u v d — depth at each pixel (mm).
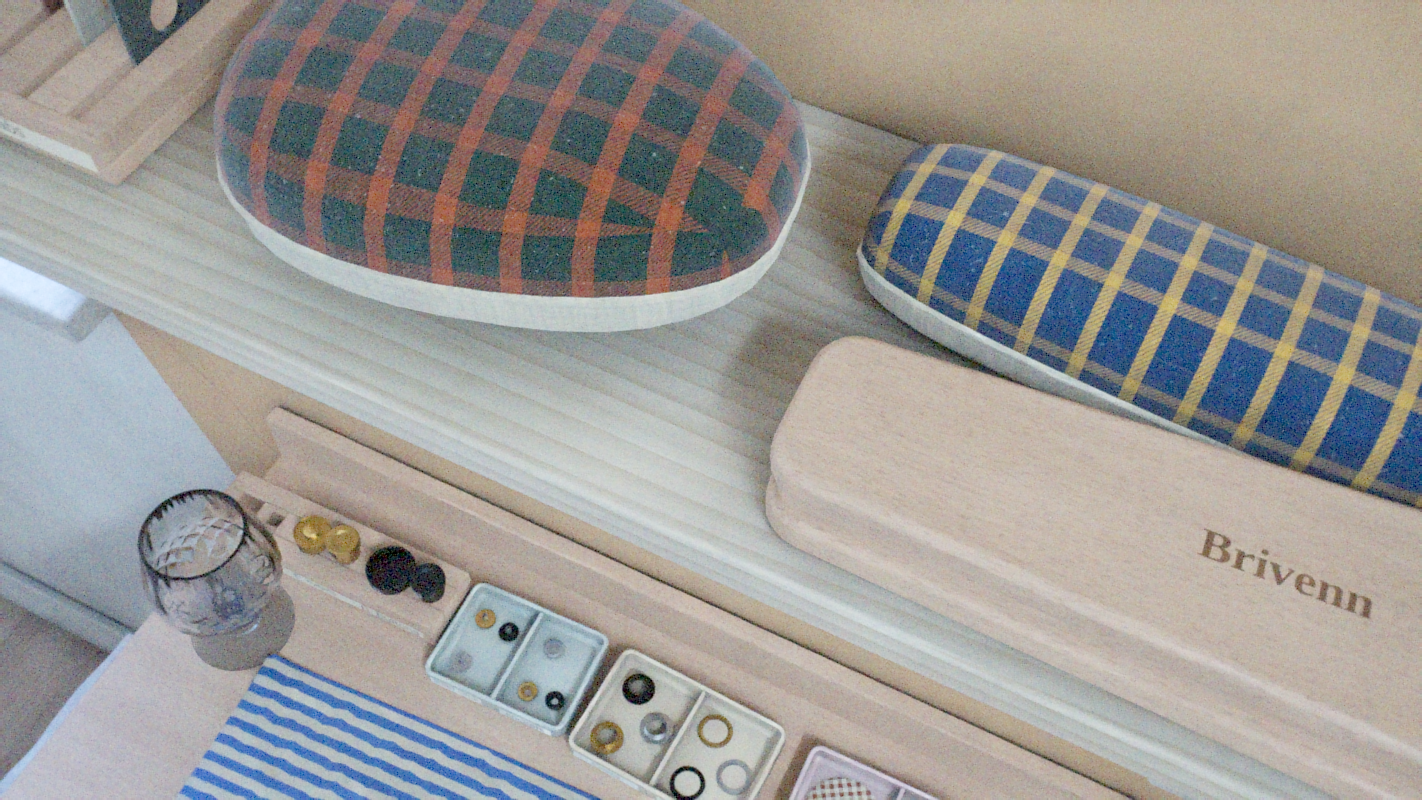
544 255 428
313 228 442
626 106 436
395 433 479
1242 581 389
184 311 488
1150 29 464
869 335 488
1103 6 466
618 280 436
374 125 433
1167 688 398
